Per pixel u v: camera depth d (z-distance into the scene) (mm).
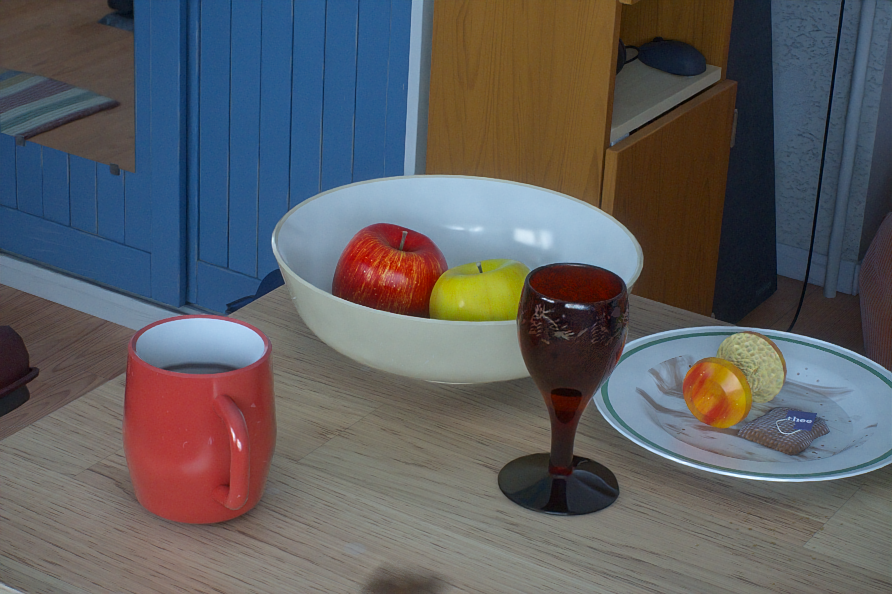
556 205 1461
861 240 3730
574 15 2798
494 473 1261
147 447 1170
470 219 1480
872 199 3722
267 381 1177
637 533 1209
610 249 1421
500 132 2918
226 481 1175
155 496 1184
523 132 2898
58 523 1187
